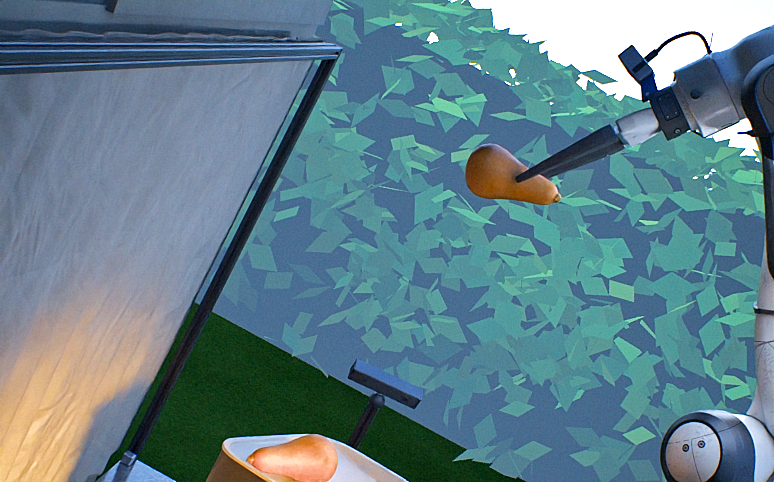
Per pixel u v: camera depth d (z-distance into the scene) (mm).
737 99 1511
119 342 1857
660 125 1543
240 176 2046
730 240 5749
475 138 5790
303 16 2114
